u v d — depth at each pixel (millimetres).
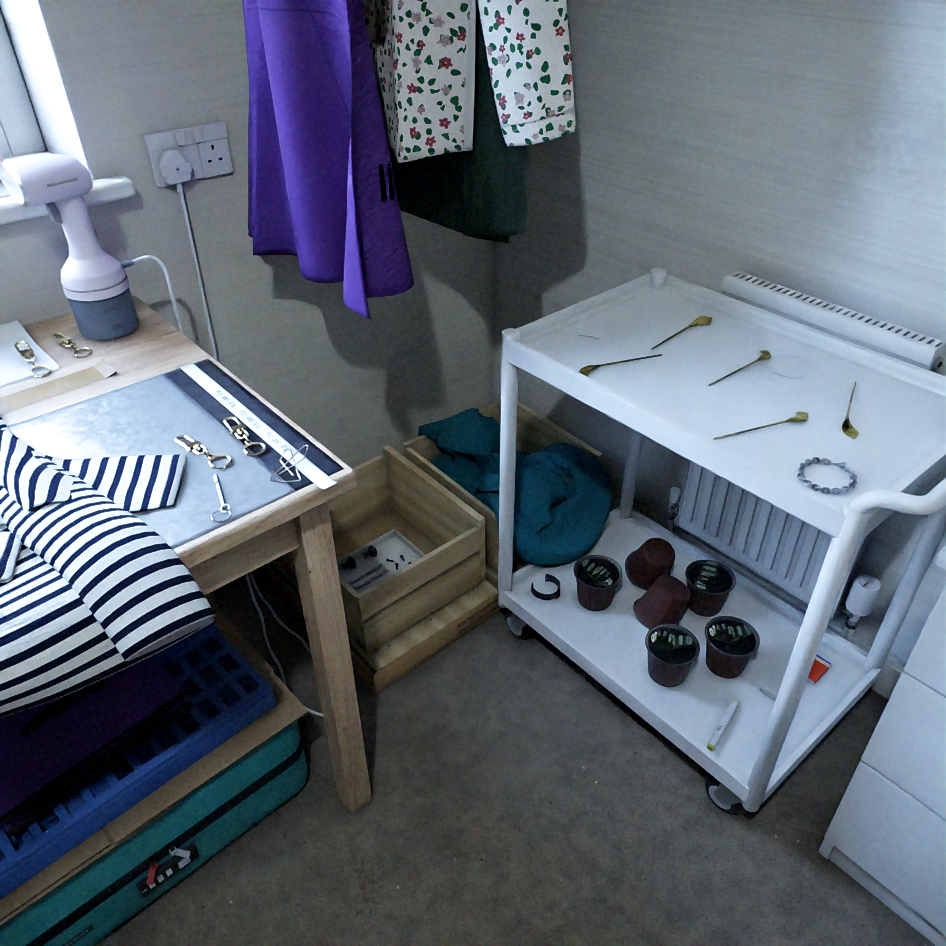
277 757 1354
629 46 1497
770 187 1396
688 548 1778
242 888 1331
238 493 965
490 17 1084
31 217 1263
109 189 1316
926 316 1284
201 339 1595
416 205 1530
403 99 1204
